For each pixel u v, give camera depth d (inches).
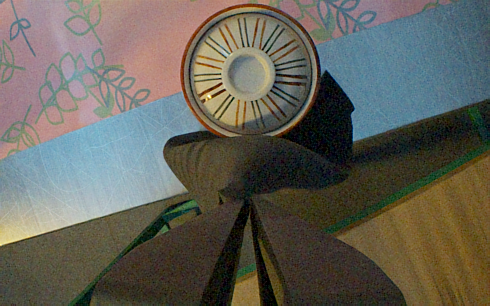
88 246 54.00
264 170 6.39
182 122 12.63
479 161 11.85
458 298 12.57
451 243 12.39
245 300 14.30
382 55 11.01
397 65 10.96
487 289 12.28
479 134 36.88
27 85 13.56
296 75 9.12
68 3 12.80
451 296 12.62
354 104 11.41
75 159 13.63
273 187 7.62
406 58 10.87
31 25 13.20
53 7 12.94
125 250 35.50
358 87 11.31
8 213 14.57
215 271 3.34
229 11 9.44
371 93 11.25
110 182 13.47
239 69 9.14
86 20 12.76
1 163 14.32
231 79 9.18
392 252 12.90
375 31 10.95
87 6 12.68
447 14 10.38
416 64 10.82
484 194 11.91
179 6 12.05
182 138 12.64
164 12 12.17
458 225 12.25
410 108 11.05
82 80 13.09
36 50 13.30
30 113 13.69
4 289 58.43
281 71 9.03
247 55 8.95
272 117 9.48
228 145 7.83
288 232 3.98
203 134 12.28
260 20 9.29
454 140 41.89
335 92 11.37
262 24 9.13
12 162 14.21
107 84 12.92
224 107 9.54
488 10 10.05
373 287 2.74
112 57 12.75
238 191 5.33
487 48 10.24
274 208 4.80
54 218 14.16
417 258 12.73
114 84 12.87
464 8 10.23
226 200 5.35
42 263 56.10
